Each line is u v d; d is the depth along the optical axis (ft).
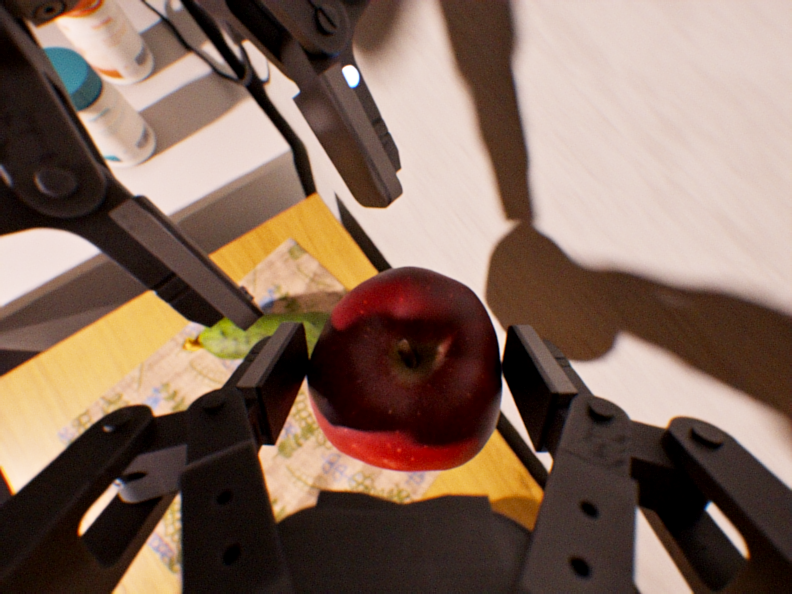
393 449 0.316
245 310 0.262
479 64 0.398
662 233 0.334
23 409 1.022
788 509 0.173
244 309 0.261
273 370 0.295
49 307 1.201
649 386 0.482
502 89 0.392
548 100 0.352
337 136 0.293
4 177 0.172
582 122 0.335
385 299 0.345
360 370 0.322
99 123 0.986
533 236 0.500
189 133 1.219
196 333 1.116
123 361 1.079
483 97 0.422
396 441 0.313
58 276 1.074
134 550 0.220
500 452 1.117
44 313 1.210
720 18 0.218
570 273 0.480
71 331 1.385
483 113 0.438
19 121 0.170
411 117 0.582
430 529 0.168
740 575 0.174
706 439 0.209
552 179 0.408
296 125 1.239
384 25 0.499
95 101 0.949
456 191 0.602
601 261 0.420
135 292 1.433
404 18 0.456
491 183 0.508
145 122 1.150
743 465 0.197
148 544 0.966
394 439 0.313
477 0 0.352
